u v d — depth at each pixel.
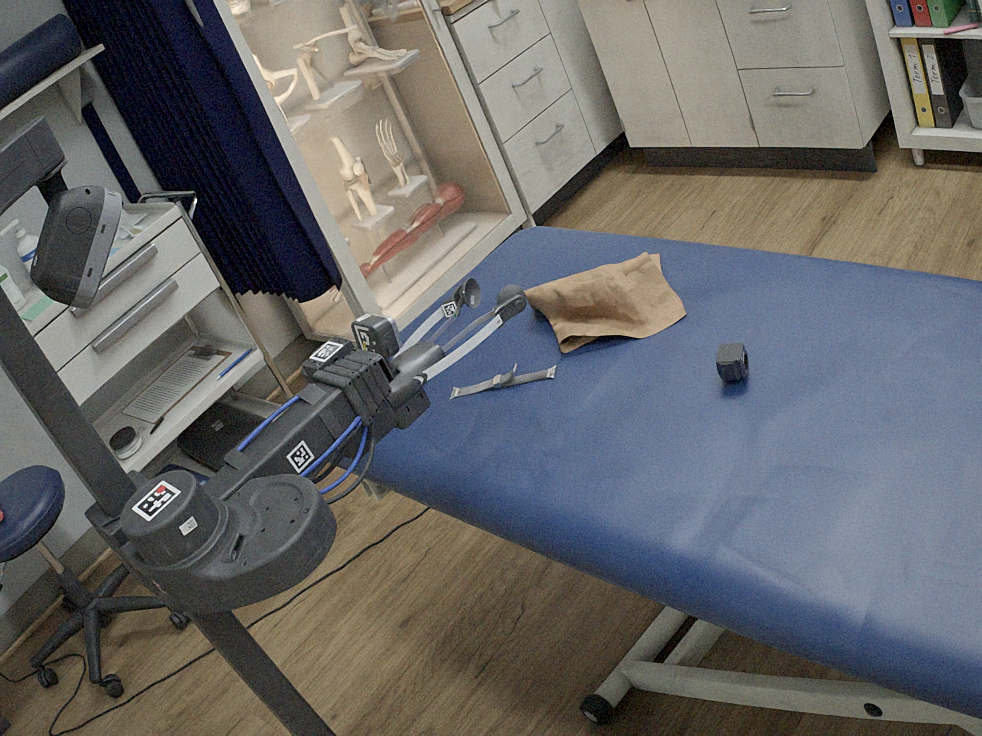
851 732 1.522
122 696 2.283
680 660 1.673
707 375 1.361
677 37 3.045
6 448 2.575
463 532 2.347
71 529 2.758
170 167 2.688
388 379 1.059
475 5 3.057
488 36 3.118
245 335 3.149
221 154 2.433
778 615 1.009
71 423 0.838
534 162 3.353
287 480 0.902
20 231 2.397
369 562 2.383
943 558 0.953
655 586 1.135
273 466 0.954
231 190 2.550
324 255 2.596
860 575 0.986
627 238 1.773
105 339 2.304
